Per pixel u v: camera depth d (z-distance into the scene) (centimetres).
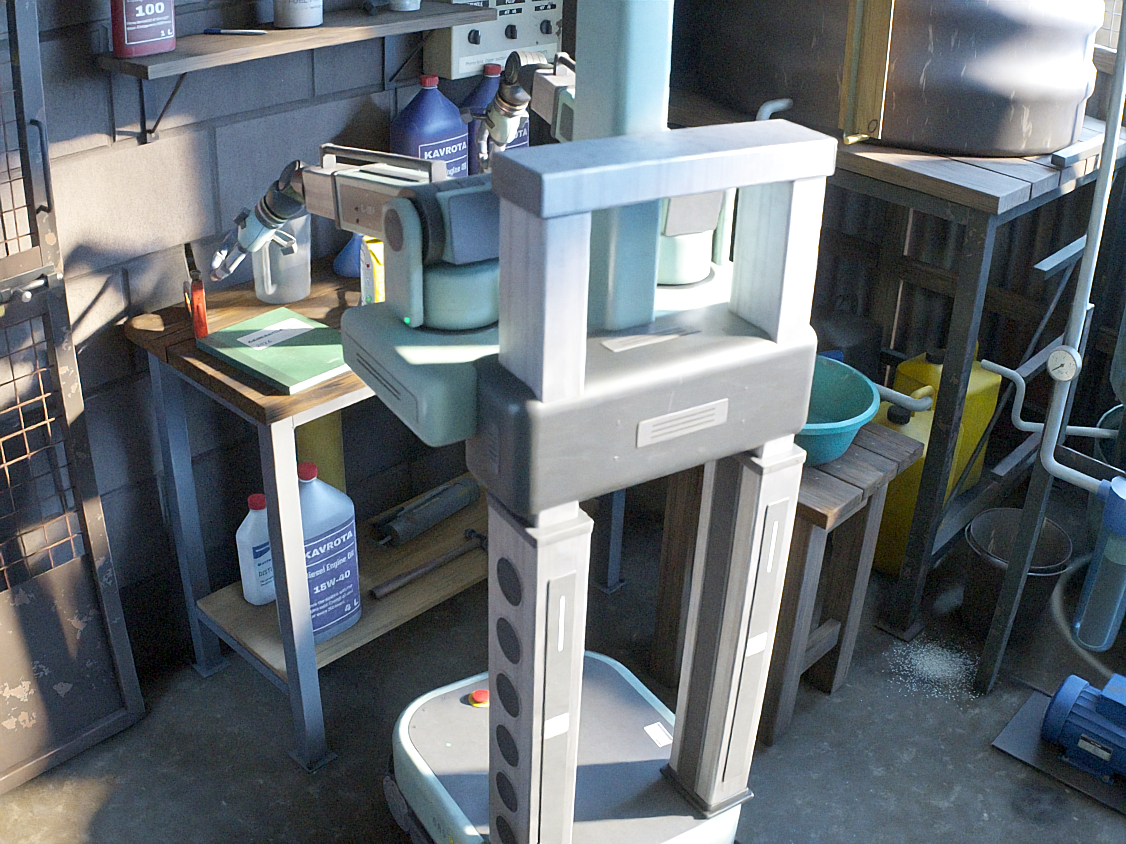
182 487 233.3
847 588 240.6
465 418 141.2
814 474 216.0
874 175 235.2
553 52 262.8
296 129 233.2
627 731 206.5
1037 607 262.5
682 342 146.5
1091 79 248.3
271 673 228.8
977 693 253.2
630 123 136.6
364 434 279.2
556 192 121.9
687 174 129.8
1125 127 288.4
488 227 144.3
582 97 140.8
